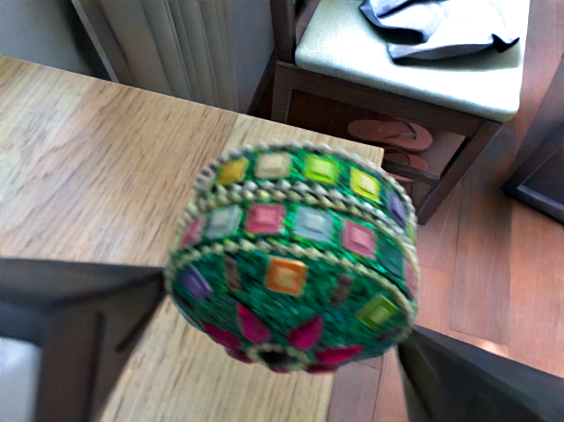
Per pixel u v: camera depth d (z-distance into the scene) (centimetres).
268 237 6.6
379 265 6.9
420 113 75.4
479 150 77.6
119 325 6.8
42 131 26.2
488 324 95.6
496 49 71.3
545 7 152.6
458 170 84.4
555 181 98.6
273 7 67.8
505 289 99.8
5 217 23.2
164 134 26.3
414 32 75.2
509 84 69.3
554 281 101.0
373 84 72.4
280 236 6.6
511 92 68.4
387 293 7.0
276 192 7.0
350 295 6.8
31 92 27.8
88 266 7.6
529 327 95.5
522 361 91.8
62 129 26.3
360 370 90.2
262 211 6.8
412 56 70.4
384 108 77.4
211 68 52.9
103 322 6.0
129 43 40.6
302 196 7.2
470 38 69.3
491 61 71.9
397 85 70.8
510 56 72.6
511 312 97.1
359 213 7.4
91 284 5.9
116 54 41.7
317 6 85.2
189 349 20.0
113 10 37.3
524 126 124.7
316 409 18.8
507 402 5.3
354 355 8.2
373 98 76.2
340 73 72.8
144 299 8.2
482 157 118.8
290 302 6.9
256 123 26.9
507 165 117.6
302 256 6.5
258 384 19.3
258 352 8.1
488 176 115.6
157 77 44.6
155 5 38.0
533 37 144.4
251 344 7.8
